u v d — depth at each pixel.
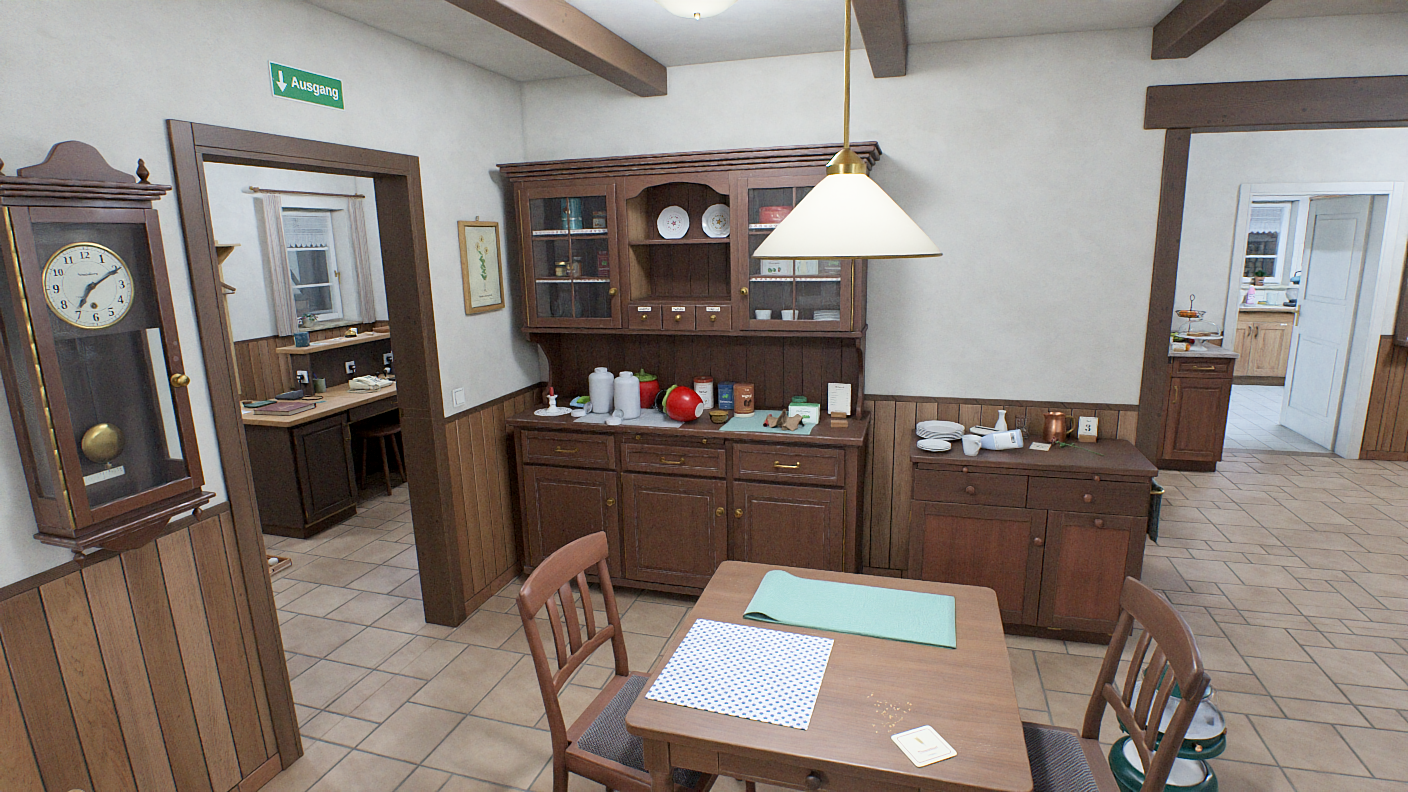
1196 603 3.259
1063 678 2.738
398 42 2.723
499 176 3.435
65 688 1.682
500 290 3.452
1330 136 4.890
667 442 3.218
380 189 2.840
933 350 3.273
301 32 2.286
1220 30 2.361
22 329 1.484
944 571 3.030
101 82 1.712
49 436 1.532
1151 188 2.880
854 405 3.407
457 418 3.188
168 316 1.763
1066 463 2.793
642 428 3.201
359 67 2.539
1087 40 2.833
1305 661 2.772
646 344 3.649
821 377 3.425
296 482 4.132
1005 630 3.062
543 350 3.652
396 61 2.719
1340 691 2.576
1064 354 3.114
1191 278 5.342
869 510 3.518
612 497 3.337
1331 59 2.607
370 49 2.585
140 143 1.815
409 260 2.871
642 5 2.460
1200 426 4.974
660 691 1.538
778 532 3.134
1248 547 3.825
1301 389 5.948
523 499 3.511
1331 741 2.315
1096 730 1.755
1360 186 4.887
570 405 3.615
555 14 2.320
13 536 1.574
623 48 2.854
